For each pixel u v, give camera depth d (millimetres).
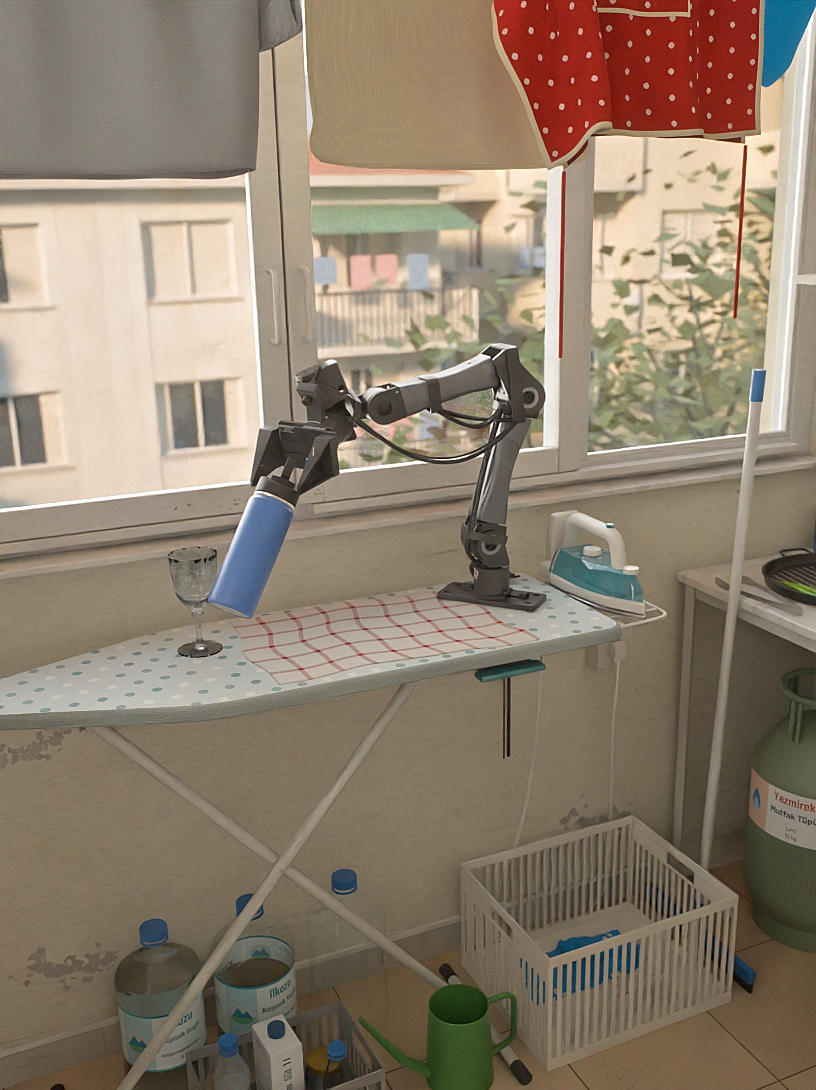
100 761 1971
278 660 1730
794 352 2427
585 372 2213
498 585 1951
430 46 1609
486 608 1944
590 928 2464
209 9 1280
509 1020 2175
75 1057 2093
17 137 1230
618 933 2443
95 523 1857
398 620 1894
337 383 1778
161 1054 1963
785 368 2448
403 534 2104
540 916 2486
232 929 1866
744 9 1587
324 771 2167
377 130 1603
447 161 1657
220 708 1578
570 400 2178
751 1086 2010
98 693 1625
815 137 2296
